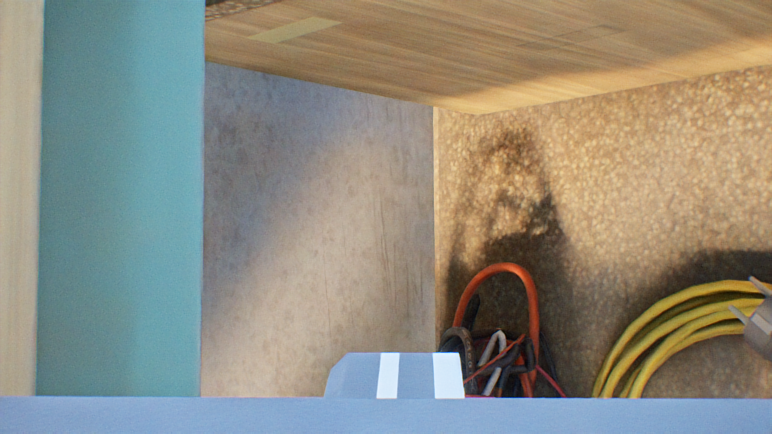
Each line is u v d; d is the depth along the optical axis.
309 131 0.956
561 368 0.907
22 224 0.196
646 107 0.879
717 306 0.807
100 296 0.230
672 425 0.106
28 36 0.200
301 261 0.942
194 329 0.242
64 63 0.228
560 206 0.918
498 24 0.729
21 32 0.199
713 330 0.820
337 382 0.161
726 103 0.841
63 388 0.223
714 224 0.840
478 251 0.961
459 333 0.893
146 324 0.235
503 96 0.908
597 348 0.890
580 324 0.900
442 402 0.110
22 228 0.196
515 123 0.948
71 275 0.226
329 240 0.961
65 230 0.226
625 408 0.109
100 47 0.234
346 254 0.971
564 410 0.109
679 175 0.859
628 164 0.885
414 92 0.894
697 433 0.104
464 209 0.972
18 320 0.195
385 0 0.683
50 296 0.223
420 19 0.719
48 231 0.224
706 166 0.847
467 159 0.974
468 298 0.938
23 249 0.196
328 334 0.953
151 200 0.238
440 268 0.983
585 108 0.910
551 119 0.928
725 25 0.734
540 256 0.925
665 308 0.836
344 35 0.750
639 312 0.871
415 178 1.026
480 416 0.108
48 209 0.224
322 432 0.105
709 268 0.840
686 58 0.806
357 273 0.977
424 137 1.036
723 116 0.842
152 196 0.238
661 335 0.833
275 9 0.698
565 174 0.917
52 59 0.227
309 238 0.948
